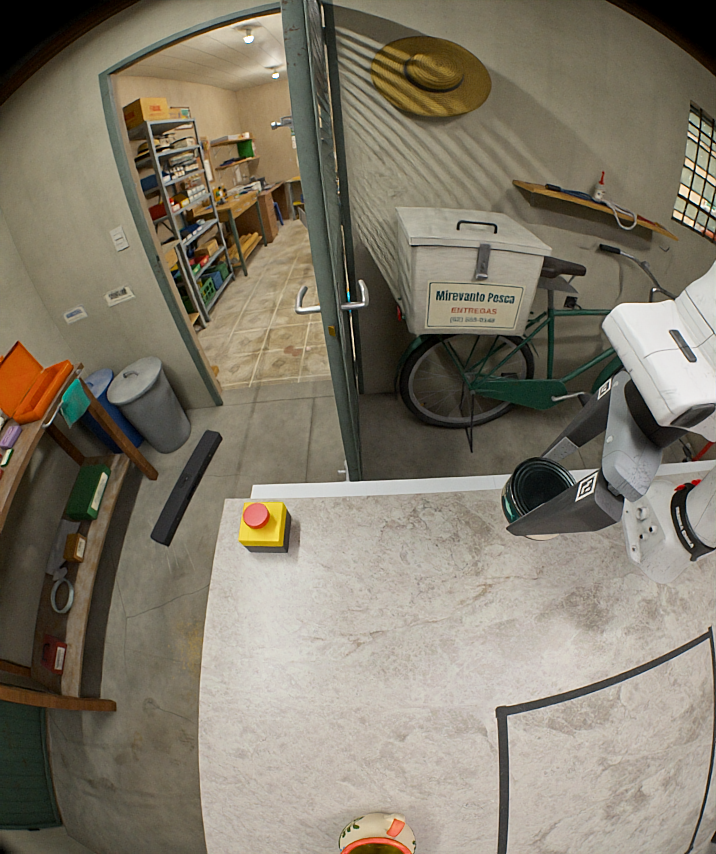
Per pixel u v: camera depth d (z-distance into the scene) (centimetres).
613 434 18.3
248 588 48.6
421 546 51.6
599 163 74.5
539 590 45.7
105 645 111.9
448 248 78.9
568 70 40.4
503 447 168.0
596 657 37.9
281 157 374.1
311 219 42.6
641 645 37.2
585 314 111.6
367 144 83.4
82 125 43.7
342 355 66.5
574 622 41.9
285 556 51.6
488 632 42.9
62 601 102.7
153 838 52.8
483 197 99.9
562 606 43.7
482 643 42.1
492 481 58.0
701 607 37.6
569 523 20.9
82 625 97.5
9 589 87.5
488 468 161.1
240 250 290.2
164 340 151.3
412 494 57.1
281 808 27.9
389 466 164.8
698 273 102.2
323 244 46.5
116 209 86.3
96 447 172.5
